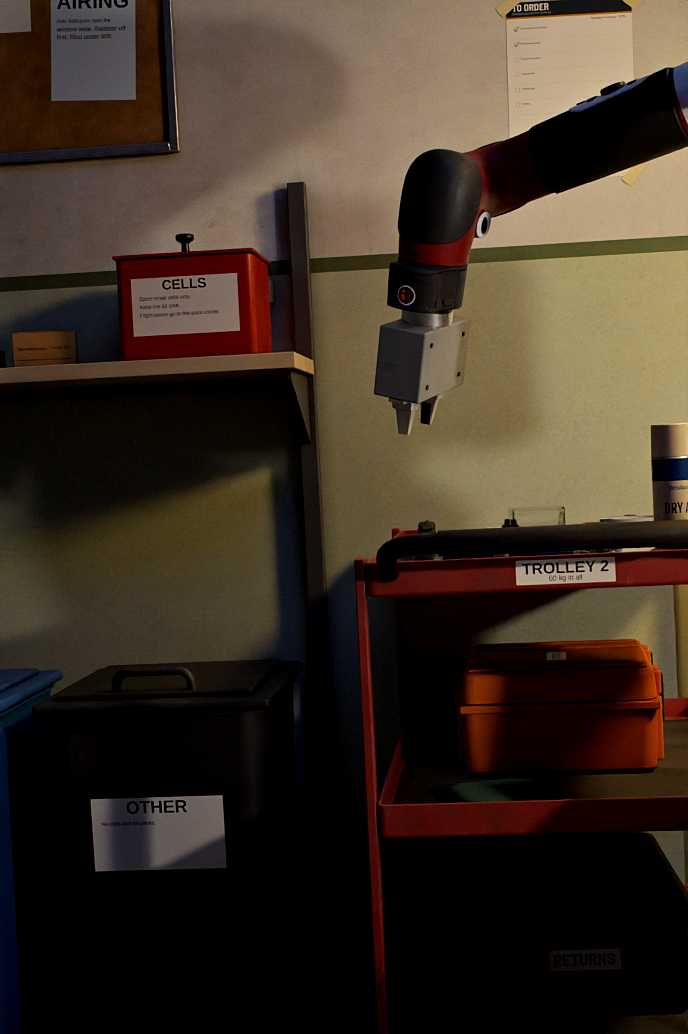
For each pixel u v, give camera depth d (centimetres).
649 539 173.0
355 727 260.9
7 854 233.8
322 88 256.5
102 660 264.2
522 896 244.3
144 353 237.9
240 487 260.8
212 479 261.1
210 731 222.4
